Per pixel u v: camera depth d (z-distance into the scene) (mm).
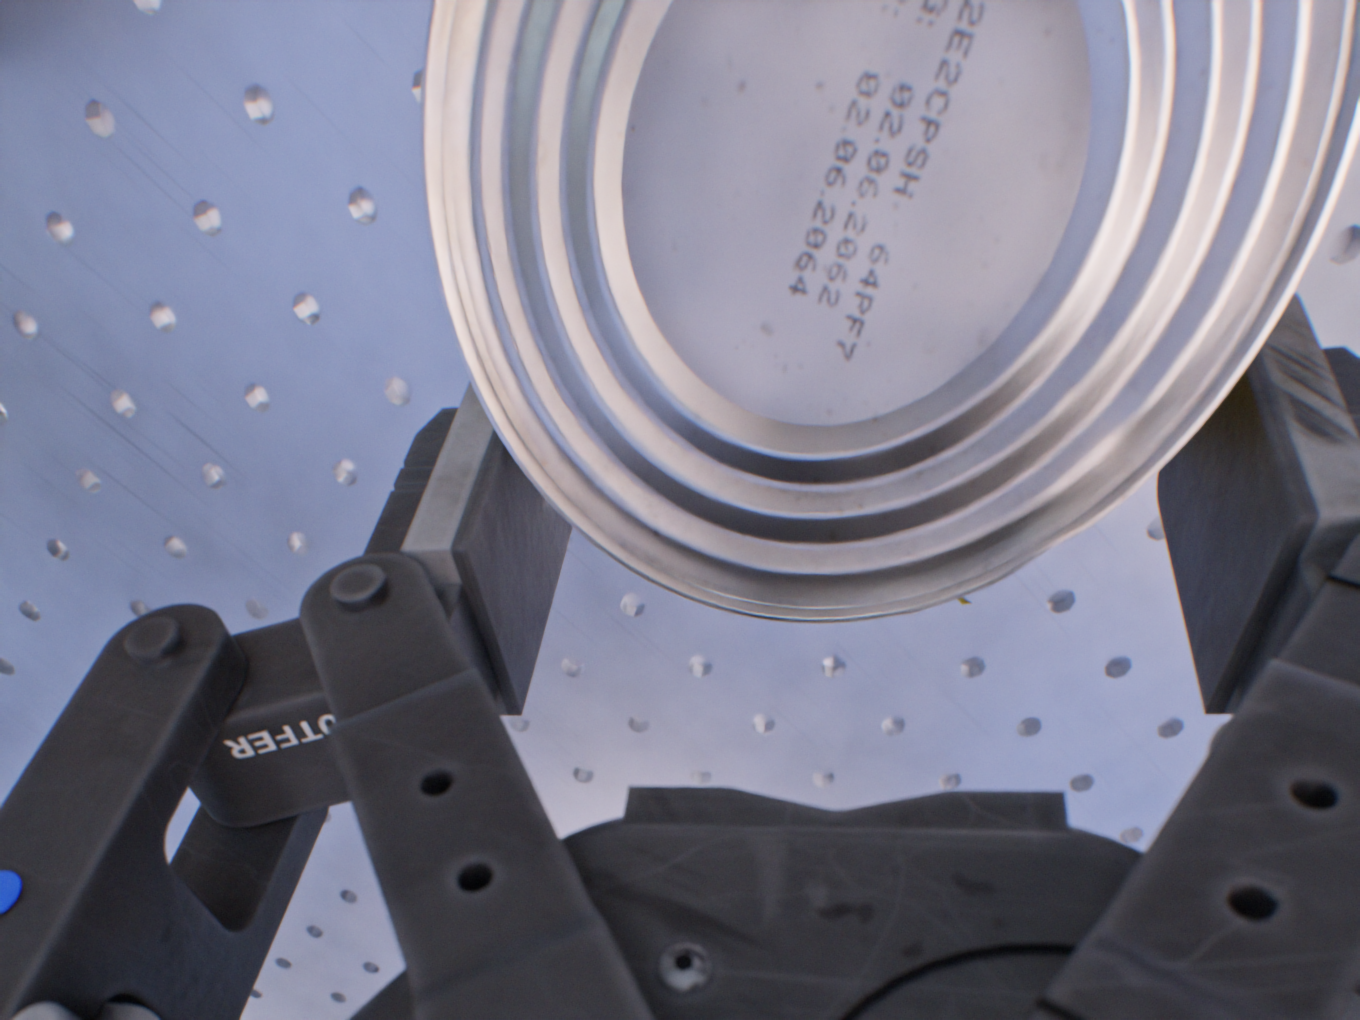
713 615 520
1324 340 403
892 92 80
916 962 62
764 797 72
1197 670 99
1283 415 85
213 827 103
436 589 96
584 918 60
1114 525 462
